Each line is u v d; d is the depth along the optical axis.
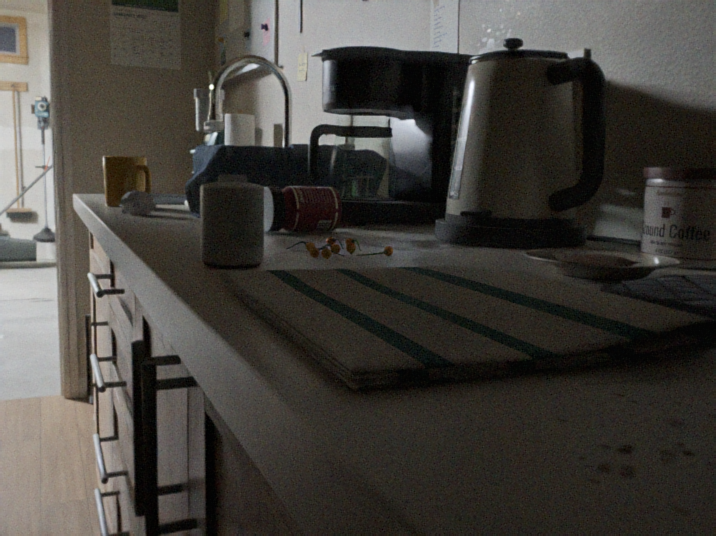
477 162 0.794
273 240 0.793
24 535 1.846
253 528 0.464
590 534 0.159
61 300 2.871
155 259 0.606
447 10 1.282
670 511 0.171
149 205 1.144
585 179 0.730
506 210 0.777
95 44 2.788
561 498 0.176
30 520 1.925
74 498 2.058
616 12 0.910
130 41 2.836
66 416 2.723
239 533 0.500
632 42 0.887
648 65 0.865
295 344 0.324
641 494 0.179
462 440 0.213
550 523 0.163
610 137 0.927
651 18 0.858
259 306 0.386
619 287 0.453
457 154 0.827
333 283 0.450
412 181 1.127
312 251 0.644
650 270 0.540
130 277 0.674
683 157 0.823
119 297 1.240
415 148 1.115
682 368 0.300
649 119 0.867
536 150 0.773
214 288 0.469
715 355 0.324
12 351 3.639
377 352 0.284
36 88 6.916
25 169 6.978
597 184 0.730
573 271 0.555
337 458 0.200
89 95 2.805
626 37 0.896
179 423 0.670
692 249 0.627
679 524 0.164
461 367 0.274
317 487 0.216
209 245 0.565
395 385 0.263
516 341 0.311
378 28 1.545
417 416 0.233
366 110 1.052
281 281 0.449
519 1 1.092
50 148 7.043
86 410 2.795
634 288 0.444
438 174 1.068
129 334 1.058
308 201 0.877
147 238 0.779
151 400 0.570
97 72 2.805
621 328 0.320
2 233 6.436
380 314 0.357
